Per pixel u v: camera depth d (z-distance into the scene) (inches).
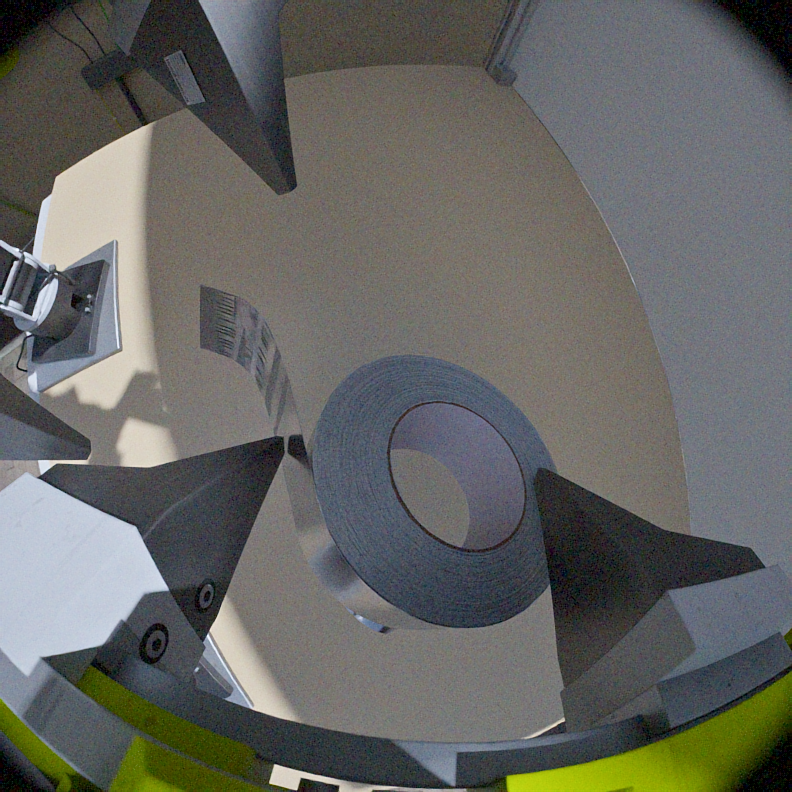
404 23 26.67
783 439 9.31
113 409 13.70
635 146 12.68
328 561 3.08
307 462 3.20
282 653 13.56
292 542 14.24
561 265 17.15
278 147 2.28
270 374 4.26
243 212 15.36
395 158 16.65
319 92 16.73
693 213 11.37
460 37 30.02
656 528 2.08
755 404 11.00
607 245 17.87
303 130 16.25
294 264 15.40
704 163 9.14
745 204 8.06
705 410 14.78
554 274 17.02
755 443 11.26
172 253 14.74
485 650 14.67
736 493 12.84
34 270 8.72
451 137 17.31
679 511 16.85
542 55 14.18
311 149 16.16
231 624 13.43
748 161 6.69
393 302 15.76
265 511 14.24
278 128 2.16
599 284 17.40
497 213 16.99
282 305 15.16
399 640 14.28
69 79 15.00
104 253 13.77
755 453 11.31
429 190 16.64
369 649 14.08
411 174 16.64
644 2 5.31
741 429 12.20
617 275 17.70
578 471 16.09
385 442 3.66
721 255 10.76
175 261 14.73
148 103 25.96
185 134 15.43
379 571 2.77
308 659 13.67
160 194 14.91
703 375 14.43
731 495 13.24
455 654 14.49
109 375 13.81
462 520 15.18
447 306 16.04
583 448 16.24
